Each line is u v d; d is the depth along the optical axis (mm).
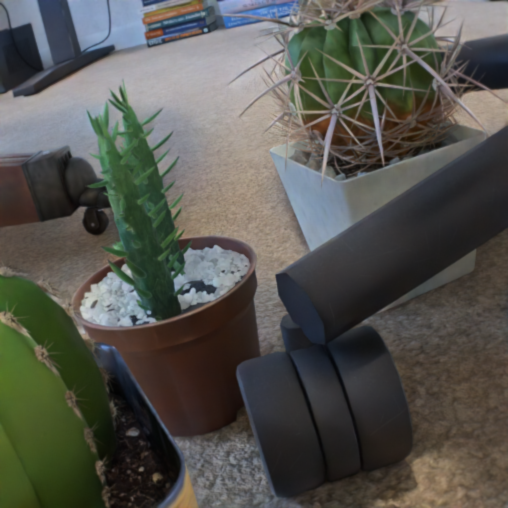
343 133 336
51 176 543
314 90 334
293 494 242
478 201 244
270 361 245
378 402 230
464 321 335
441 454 254
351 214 328
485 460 244
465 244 246
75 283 493
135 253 266
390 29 314
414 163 328
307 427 228
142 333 268
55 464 141
